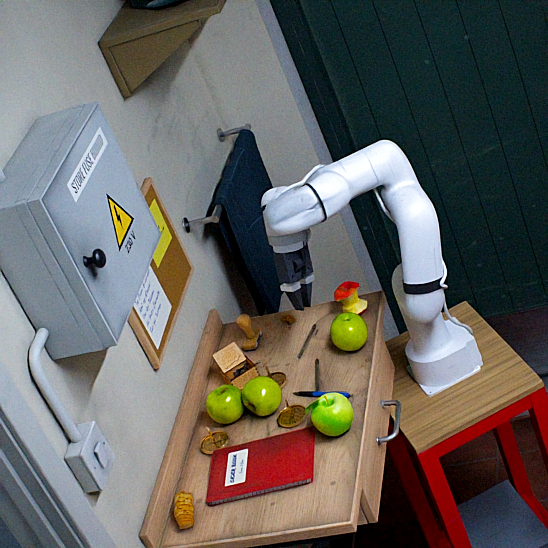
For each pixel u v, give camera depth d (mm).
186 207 2737
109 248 2026
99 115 2096
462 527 2554
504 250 3381
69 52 2326
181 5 2454
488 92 3106
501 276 3434
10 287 1942
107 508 2087
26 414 1874
